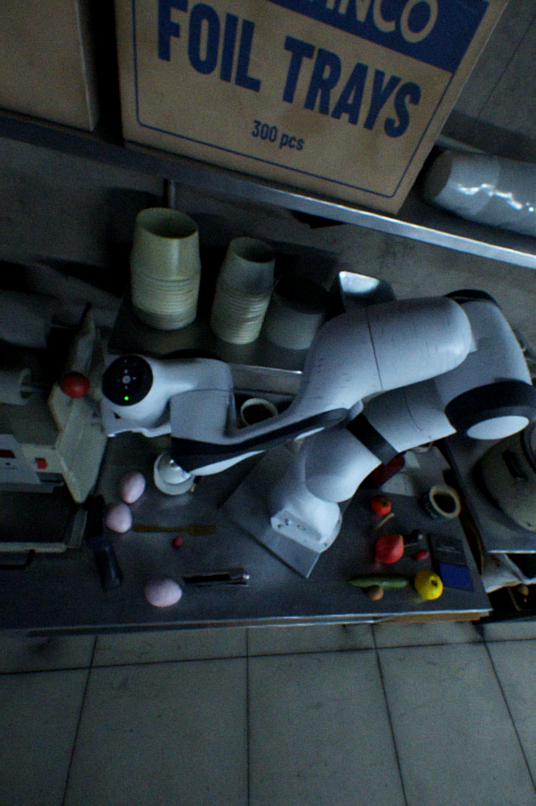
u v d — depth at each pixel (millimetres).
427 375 427
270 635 1549
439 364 412
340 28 320
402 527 1060
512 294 889
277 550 912
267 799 1254
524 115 594
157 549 854
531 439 1085
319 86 351
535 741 1570
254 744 1329
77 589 766
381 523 985
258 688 1429
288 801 1264
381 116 371
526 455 1058
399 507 1100
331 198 433
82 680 1312
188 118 368
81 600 757
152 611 777
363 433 628
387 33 324
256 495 988
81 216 678
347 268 803
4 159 599
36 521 785
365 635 1647
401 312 410
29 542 736
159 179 636
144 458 983
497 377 422
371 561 973
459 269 822
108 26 398
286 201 421
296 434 458
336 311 668
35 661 1311
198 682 1393
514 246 499
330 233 735
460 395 440
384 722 1470
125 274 781
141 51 328
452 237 470
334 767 1349
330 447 664
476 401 424
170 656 1418
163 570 830
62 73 333
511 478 1087
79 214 675
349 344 421
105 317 870
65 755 1194
